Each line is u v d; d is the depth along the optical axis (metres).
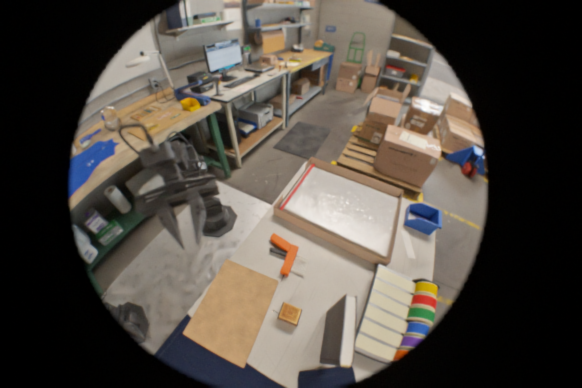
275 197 2.026
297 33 3.431
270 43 2.528
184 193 0.328
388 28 3.335
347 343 0.331
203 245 0.919
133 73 1.436
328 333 0.454
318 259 0.679
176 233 0.298
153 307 0.709
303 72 4.108
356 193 0.863
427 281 0.519
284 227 0.774
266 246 0.717
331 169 0.987
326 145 2.697
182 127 1.372
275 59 2.547
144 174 1.725
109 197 1.490
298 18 3.237
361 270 0.645
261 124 2.615
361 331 0.467
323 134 2.889
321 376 0.429
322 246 0.714
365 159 2.267
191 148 0.446
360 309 0.557
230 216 1.029
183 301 0.735
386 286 0.548
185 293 0.759
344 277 0.631
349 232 0.724
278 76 2.212
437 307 1.207
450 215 1.809
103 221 1.490
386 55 3.410
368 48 3.844
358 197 0.846
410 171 1.881
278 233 0.755
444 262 1.462
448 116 2.593
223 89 1.884
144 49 1.412
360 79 4.174
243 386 0.411
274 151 2.609
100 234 1.384
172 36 1.596
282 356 0.475
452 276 1.362
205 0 1.652
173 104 1.638
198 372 0.429
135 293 0.742
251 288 0.607
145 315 0.675
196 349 0.477
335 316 0.435
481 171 2.189
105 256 1.526
